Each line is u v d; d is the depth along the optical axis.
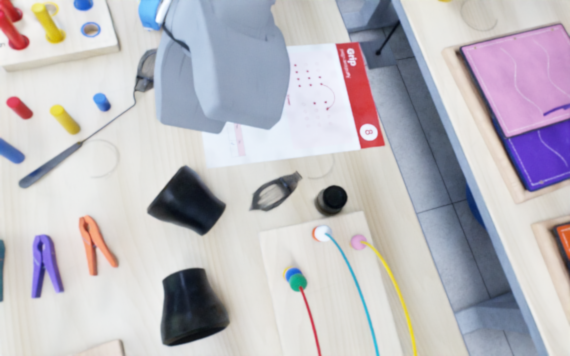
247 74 0.349
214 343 0.639
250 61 0.355
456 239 1.549
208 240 0.681
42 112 0.695
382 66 1.707
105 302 0.629
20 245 0.632
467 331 1.411
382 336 0.664
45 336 0.603
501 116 0.743
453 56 0.776
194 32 0.350
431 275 0.729
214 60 0.332
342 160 0.763
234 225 0.696
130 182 0.687
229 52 0.344
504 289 1.525
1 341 0.592
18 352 0.592
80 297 0.625
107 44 0.721
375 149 0.781
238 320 0.654
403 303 0.552
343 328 0.657
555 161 0.742
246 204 0.709
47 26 0.668
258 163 0.734
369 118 0.797
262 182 0.725
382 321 0.670
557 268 0.688
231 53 0.345
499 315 1.326
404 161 1.605
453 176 1.623
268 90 0.361
